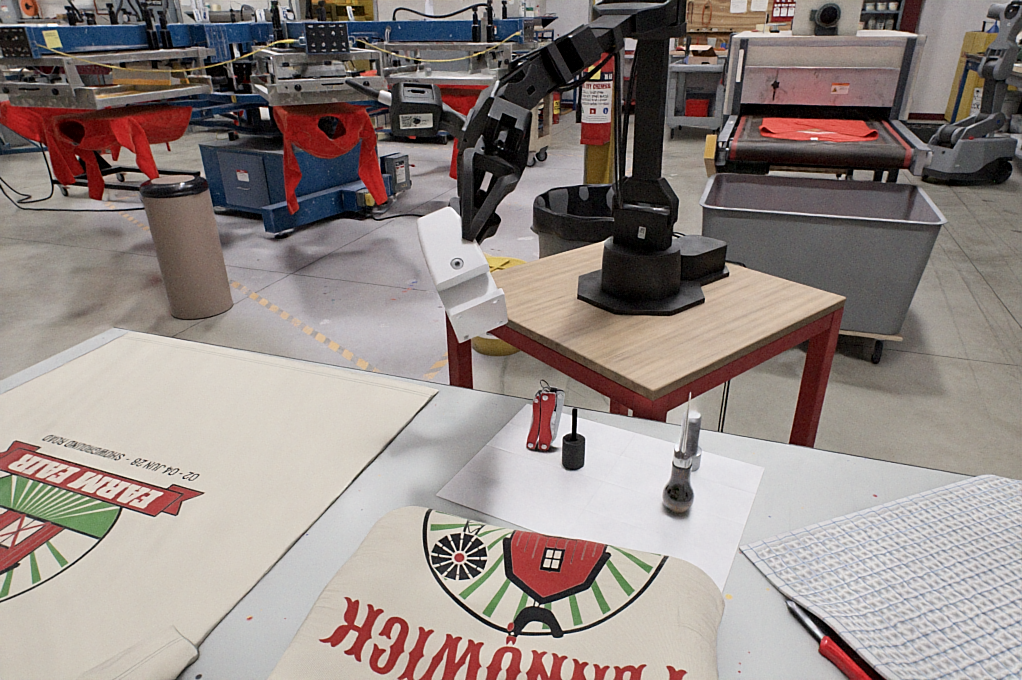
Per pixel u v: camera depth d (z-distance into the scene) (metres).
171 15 8.954
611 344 0.945
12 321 3.397
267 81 3.881
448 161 7.059
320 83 3.350
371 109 5.334
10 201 5.705
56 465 0.758
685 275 1.140
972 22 8.739
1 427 0.831
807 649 0.532
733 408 2.560
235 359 0.989
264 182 4.791
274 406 0.868
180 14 9.006
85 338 3.203
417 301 3.570
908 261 2.614
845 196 3.198
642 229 1.062
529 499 0.700
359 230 4.787
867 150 3.014
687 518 0.671
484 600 0.515
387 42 4.368
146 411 0.861
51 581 0.600
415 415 0.850
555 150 7.562
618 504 0.691
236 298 3.641
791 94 3.837
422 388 0.905
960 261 4.033
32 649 0.535
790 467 0.745
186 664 0.520
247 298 3.639
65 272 4.057
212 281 3.368
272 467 0.750
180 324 3.337
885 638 0.535
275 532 0.657
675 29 0.891
